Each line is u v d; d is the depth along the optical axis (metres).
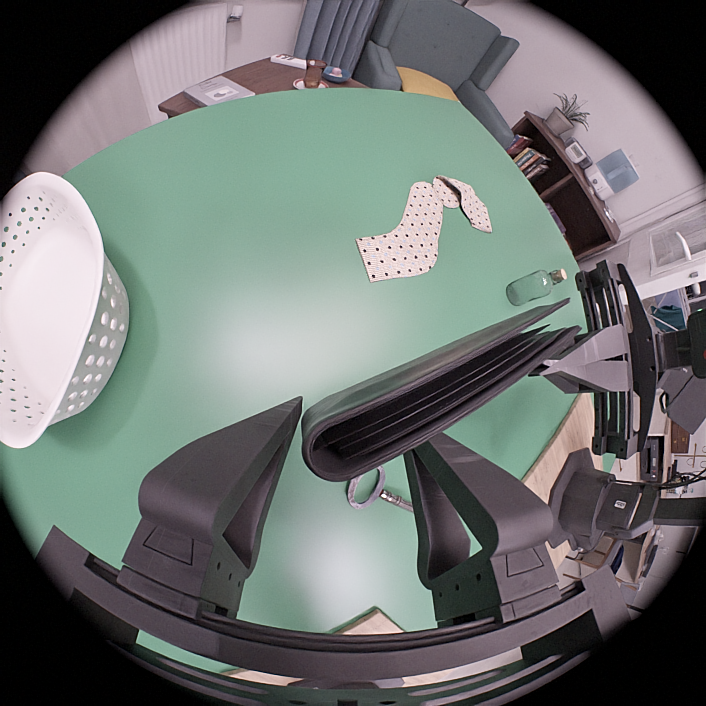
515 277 0.375
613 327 0.109
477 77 0.810
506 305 0.354
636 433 0.114
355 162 0.312
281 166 0.275
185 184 0.232
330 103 0.325
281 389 0.238
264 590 0.191
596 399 0.143
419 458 0.097
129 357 0.192
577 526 0.275
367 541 0.237
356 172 0.309
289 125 0.291
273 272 0.253
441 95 0.809
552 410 0.362
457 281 0.328
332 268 0.274
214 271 0.233
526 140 0.870
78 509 0.135
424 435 0.055
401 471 0.262
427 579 0.064
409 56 0.790
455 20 0.526
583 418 0.383
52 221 0.139
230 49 0.562
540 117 0.781
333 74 0.519
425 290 0.308
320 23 0.479
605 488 0.270
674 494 0.654
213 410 0.215
